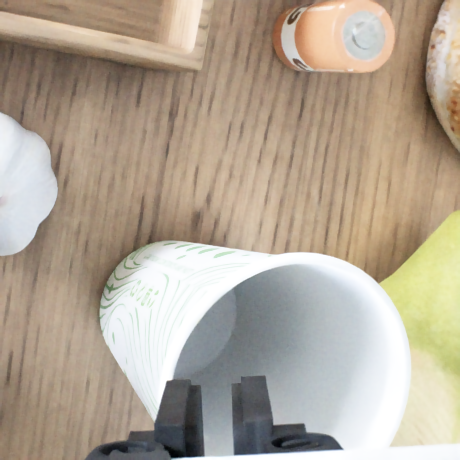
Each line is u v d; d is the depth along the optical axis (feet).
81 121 1.217
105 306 1.222
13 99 1.184
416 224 1.400
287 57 1.266
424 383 1.170
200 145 1.273
